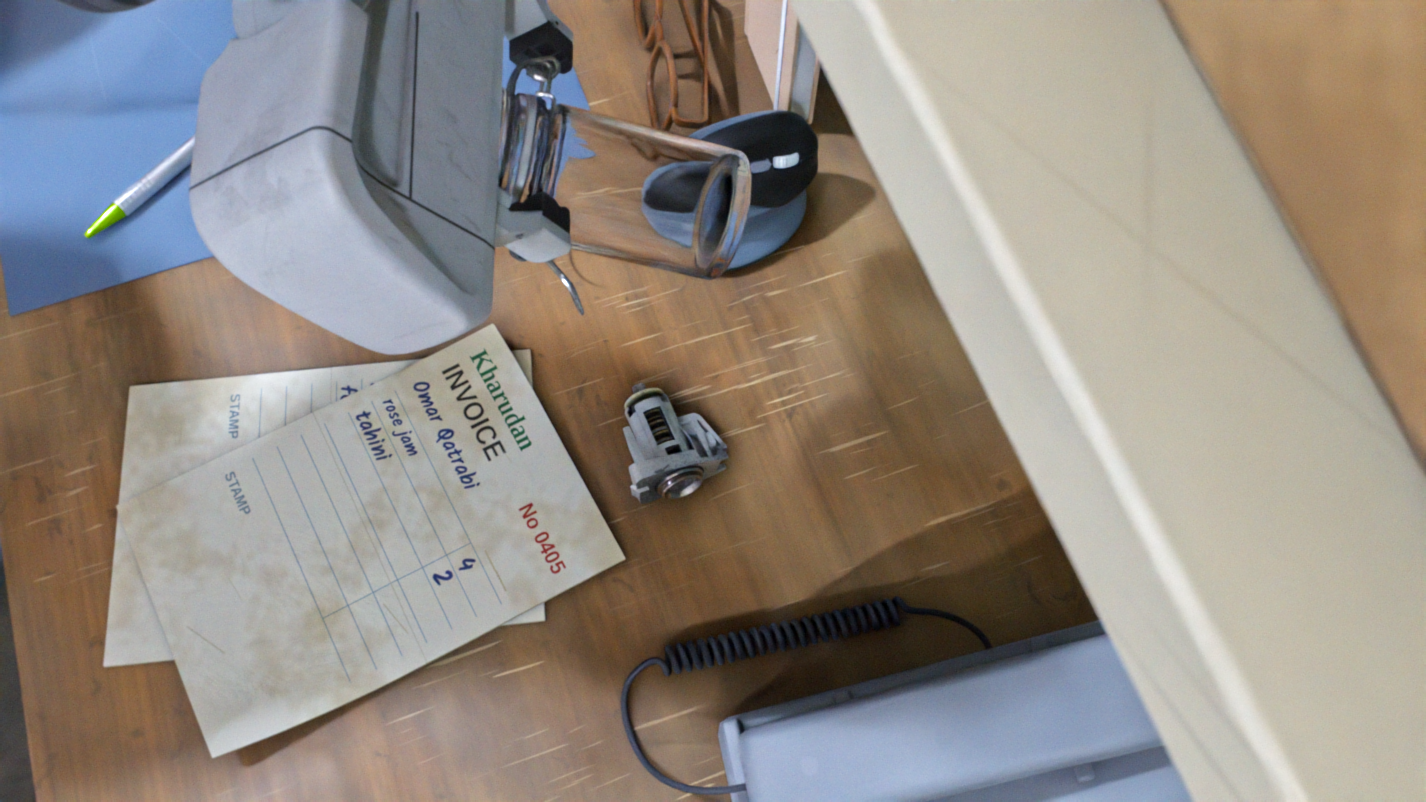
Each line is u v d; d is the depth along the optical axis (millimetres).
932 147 121
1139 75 123
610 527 582
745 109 683
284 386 608
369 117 309
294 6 318
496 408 602
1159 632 107
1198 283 113
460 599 563
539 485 586
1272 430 107
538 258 396
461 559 570
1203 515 104
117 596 564
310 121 280
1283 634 99
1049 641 490
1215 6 115
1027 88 122
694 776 536
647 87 681
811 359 620
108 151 666
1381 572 102
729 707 548
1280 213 114
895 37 124
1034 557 578
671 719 546
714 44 701
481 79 352
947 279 128
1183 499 104
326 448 592
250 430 598
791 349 622
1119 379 109
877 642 561
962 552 579
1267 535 103
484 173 342
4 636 1318
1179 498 104
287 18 301
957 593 570
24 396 607
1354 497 104
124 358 616
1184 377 109
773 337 625
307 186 280
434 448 593
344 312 315
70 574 570
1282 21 107
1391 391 104
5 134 670
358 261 295
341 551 571
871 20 126
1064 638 499
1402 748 96
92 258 639
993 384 125
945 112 121
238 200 291
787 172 609
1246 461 106
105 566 572
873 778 466
